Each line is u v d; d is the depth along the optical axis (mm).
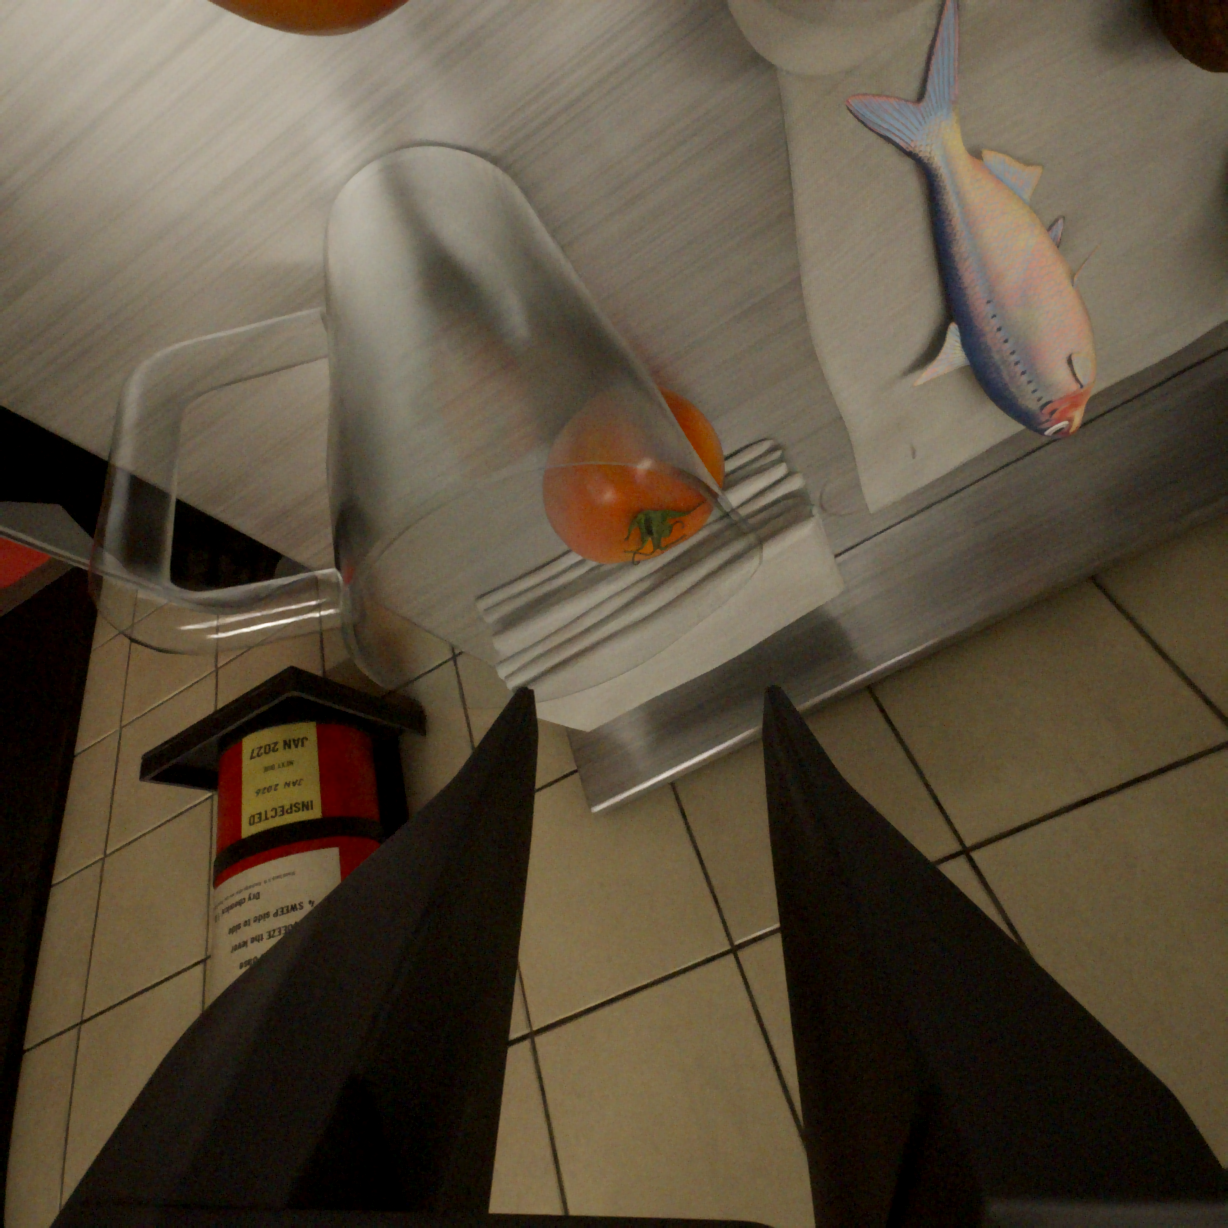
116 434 215
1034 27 206
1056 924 338
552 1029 421
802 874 94
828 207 232
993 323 277
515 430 268
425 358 229
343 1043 61
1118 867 337
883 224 245
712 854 424
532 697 121
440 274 207
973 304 270
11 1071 595
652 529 253
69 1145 543
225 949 385
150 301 187
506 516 308
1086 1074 56
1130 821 342
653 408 233
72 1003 607
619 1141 380
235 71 155
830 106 204
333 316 207
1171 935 319
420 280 207
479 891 90
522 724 112
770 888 401
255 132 165
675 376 273
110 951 614
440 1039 77
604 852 455
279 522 266
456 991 82
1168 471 381
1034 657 392
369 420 242
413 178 183
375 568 307
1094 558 378
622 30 172
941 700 404
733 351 272
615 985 416
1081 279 305
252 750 447
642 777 439
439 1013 76
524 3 161
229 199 174
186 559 638
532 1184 390
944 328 301
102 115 154
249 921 387
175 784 487
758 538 299
